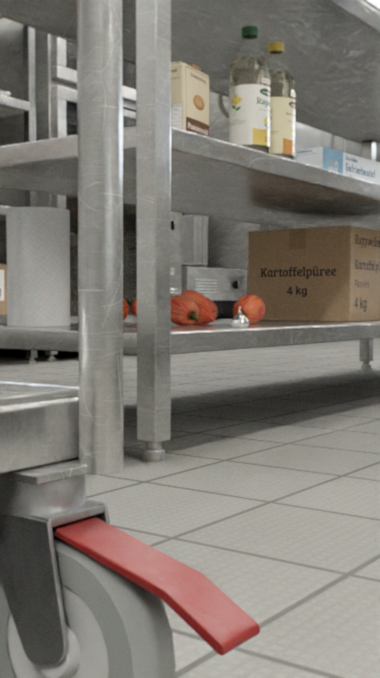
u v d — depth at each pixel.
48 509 0.452
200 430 1.648
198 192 1.855
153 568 0.425
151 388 1.313
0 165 1.497
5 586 0.460
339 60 2.100
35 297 1.645
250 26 1.692
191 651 0.604
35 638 0.448
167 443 1.495
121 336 0.467
